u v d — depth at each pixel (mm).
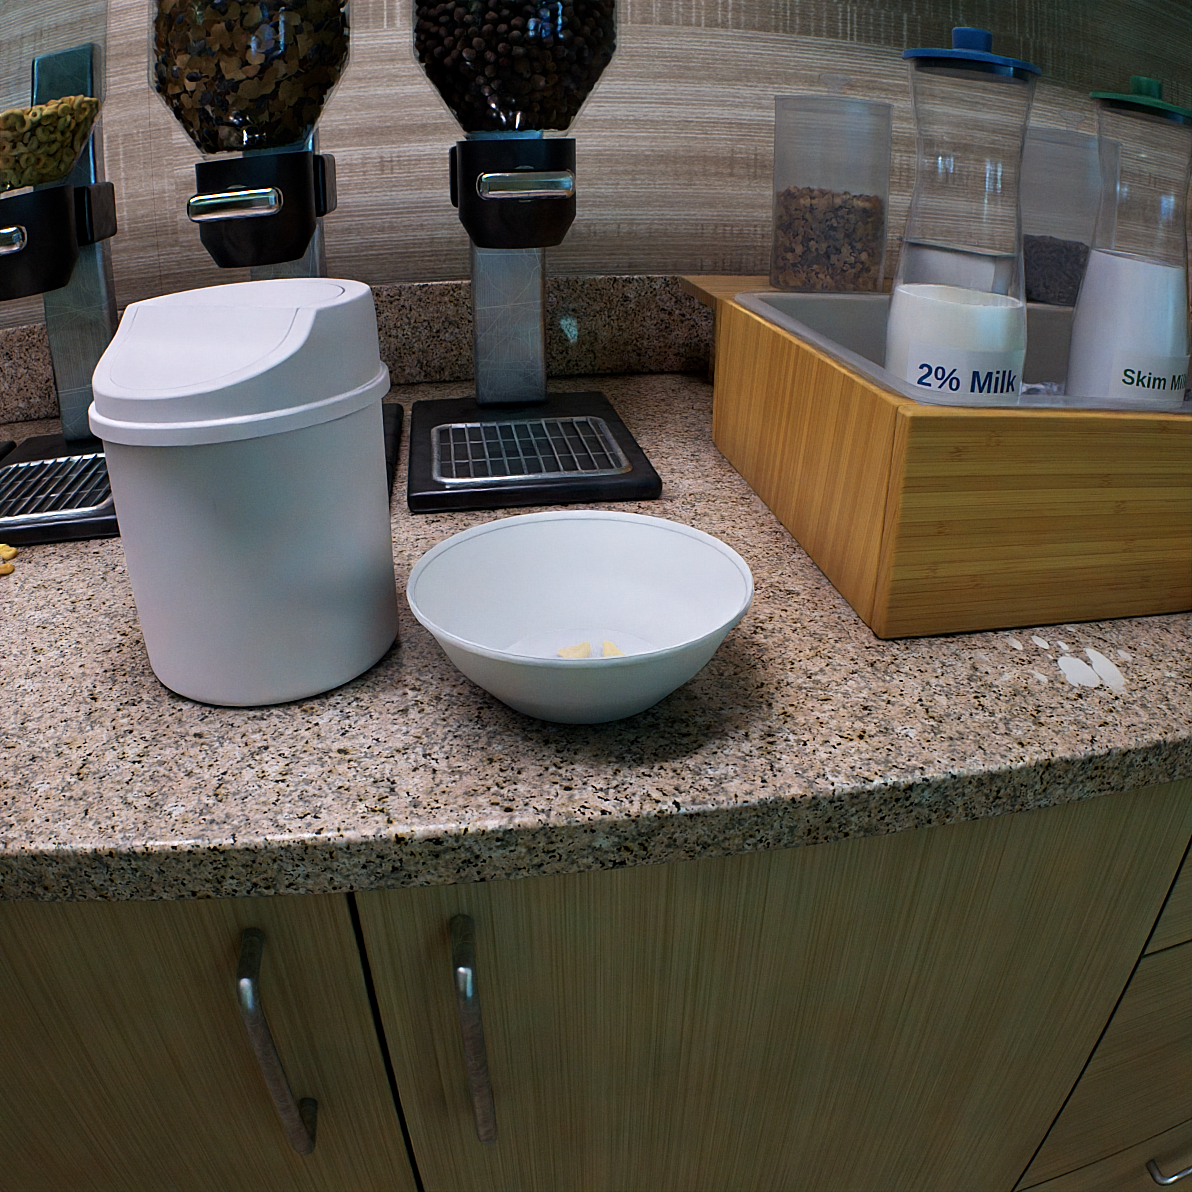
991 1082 555
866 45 871
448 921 413
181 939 398
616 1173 529
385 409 804
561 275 934
